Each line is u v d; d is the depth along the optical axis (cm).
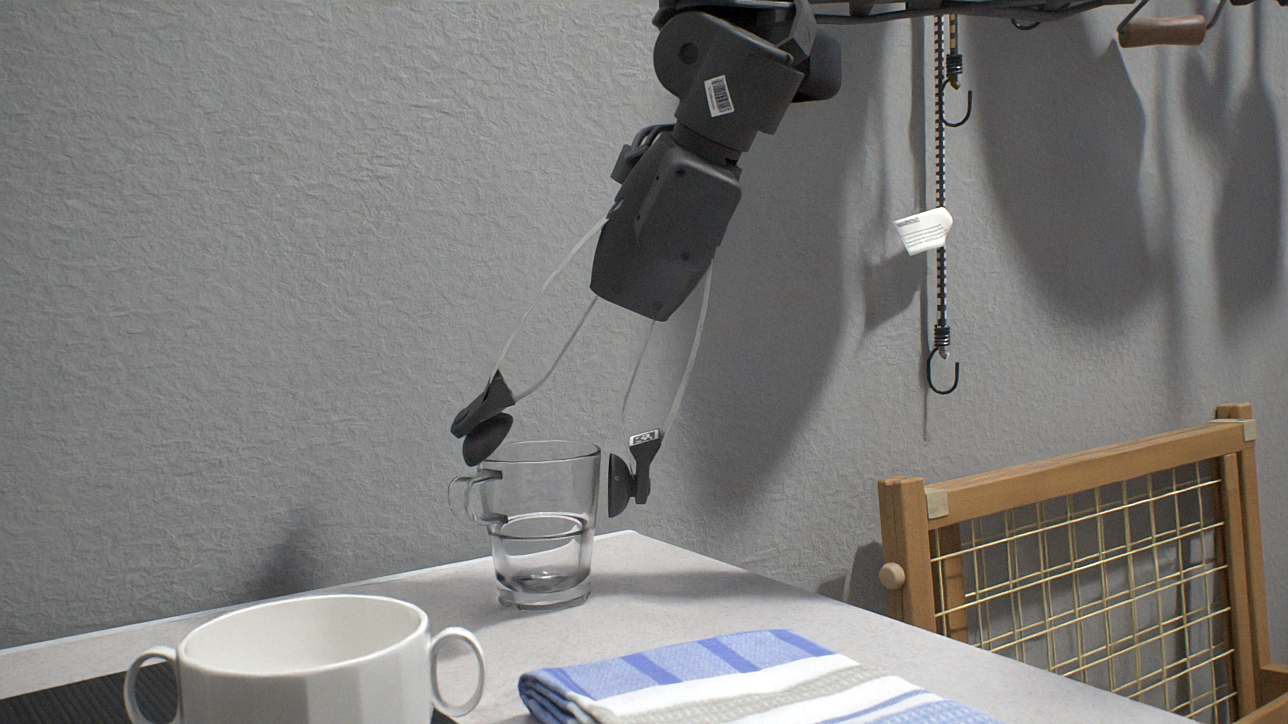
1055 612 126.2
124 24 70.5
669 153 60.4
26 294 68.4
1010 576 111.2
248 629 53.5
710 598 71.8
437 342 83.3
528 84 86.2
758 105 59.4
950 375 114.4
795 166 101.4
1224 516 134.0
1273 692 138.6
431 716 51.0
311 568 79.1
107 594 71.9
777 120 60.3
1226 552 134.9
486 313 85.4
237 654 53.1
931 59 110.2
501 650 63.5
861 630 64.8
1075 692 54.9
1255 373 146.6
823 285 104.1
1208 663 144.4
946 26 111.1
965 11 69.6
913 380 111.4
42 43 68.1
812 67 61.6
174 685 58.6
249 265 75.6
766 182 99.7
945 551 107.7
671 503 96.0
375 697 46.7
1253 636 140.0
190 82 72.9
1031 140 119.2
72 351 70.0
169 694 57.3
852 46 104.4
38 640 69.9
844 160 104.7
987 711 53.0
